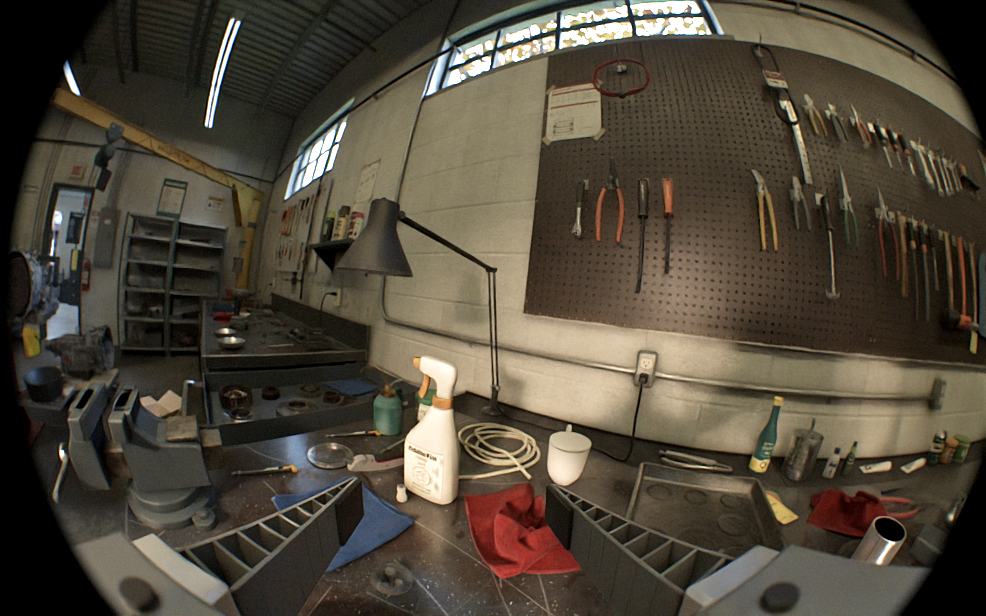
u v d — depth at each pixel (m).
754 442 0.575
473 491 0.483
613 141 0.837
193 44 0.813
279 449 0.440
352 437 0.593
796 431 0.468
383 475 0.478
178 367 1.820
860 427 0.352
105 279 1.080
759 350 0.603
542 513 0.394
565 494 0.113
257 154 3.079
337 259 1.757
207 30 0.894
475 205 1.145
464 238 1.161
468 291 1.133
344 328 1.601
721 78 0.616
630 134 0.806
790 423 0.517
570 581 0.267
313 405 0.754
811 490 0.320
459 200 1.191
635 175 0.800
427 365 0.454
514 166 1.057
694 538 0.314
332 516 0.075
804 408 0.497
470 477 0.524
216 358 0.753
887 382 0.305
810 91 0.421
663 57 0.722
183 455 0.187
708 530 0.325
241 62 1.765
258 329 1.408
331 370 1.083
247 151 2.908
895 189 0.261
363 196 1.636
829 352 0.457
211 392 0.612
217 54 0.941
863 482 0.229
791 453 0.433
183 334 2.263
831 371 0.457
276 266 2.655
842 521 0.168
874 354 0.349
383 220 0.486
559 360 0.905
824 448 0.427
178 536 0.108
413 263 1.316
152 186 1.605
